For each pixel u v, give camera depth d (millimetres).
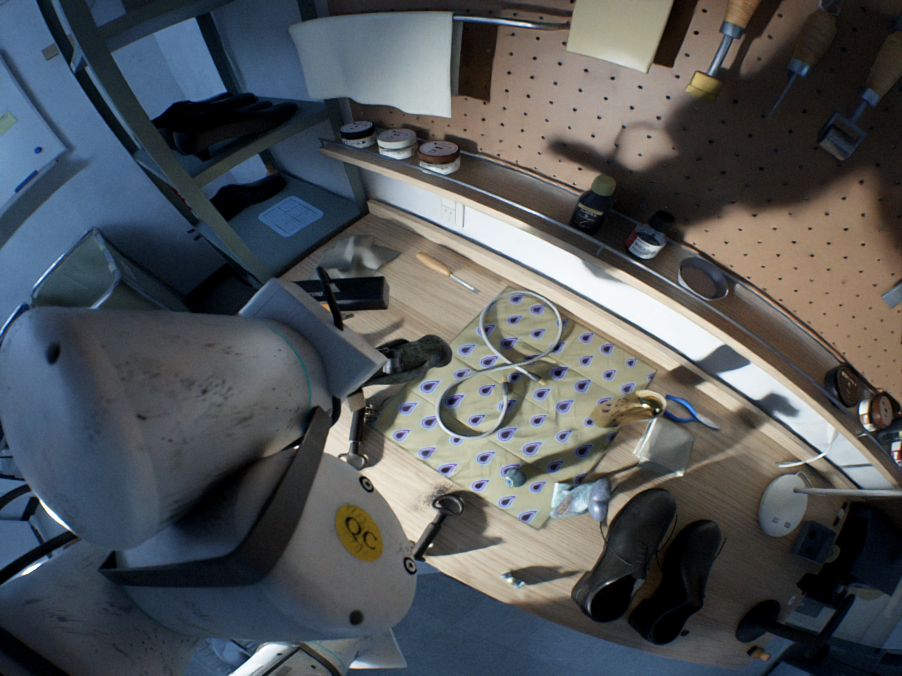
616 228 420
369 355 198
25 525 752
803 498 446
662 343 618
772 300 342
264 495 90
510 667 821
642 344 614
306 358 173
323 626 65
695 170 282
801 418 469
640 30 151
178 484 69
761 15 81
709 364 567
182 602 66
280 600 64
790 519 428
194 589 67
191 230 1223
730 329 350
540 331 661
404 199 732
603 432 567
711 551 404
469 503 516
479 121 398
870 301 218
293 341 172
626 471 534
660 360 617
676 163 291
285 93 561
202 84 662
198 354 95
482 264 731
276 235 791
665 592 383
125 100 215
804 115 143
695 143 254
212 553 73
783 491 462
